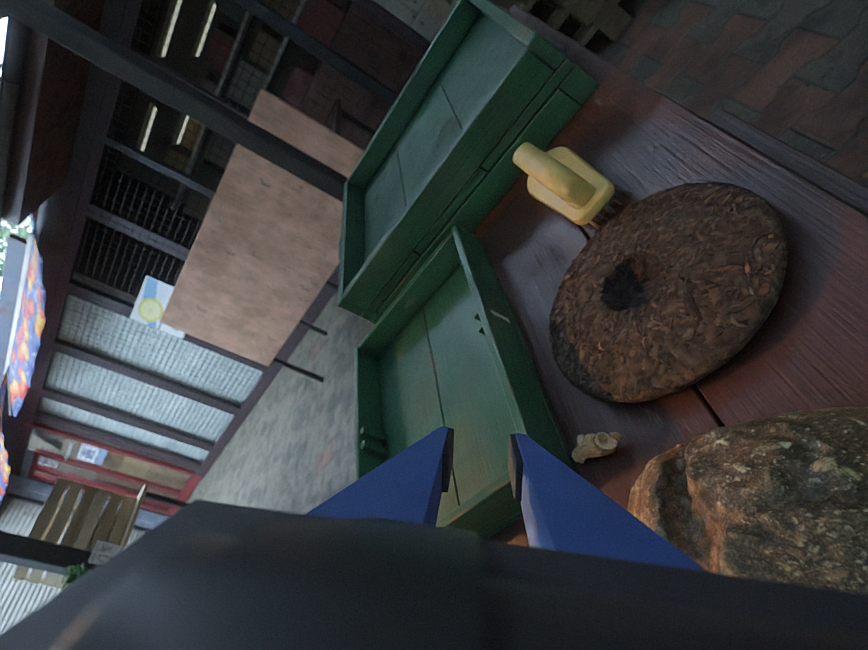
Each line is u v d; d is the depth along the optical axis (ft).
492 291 1.930
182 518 0.213
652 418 1.227
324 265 9.559
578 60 2.242
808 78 4.067
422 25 9.691
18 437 18.656
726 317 1.103
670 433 1.171
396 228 2.444
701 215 1.260
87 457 19.895
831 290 1.001
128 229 12.722
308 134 7.900
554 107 2.064
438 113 3.095
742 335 1.069
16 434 18.532
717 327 1.111
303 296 10.062
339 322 12.577
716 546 0.743
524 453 0.471
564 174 1.551
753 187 1.240
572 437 1.417
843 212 1.039
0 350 15.578
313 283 9.845
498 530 1.509
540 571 0.178
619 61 6.487
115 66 4.401
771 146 1.335
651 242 1.351
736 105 4.583
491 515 1.444
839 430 0.753
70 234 12.831
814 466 0.720
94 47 4.297
